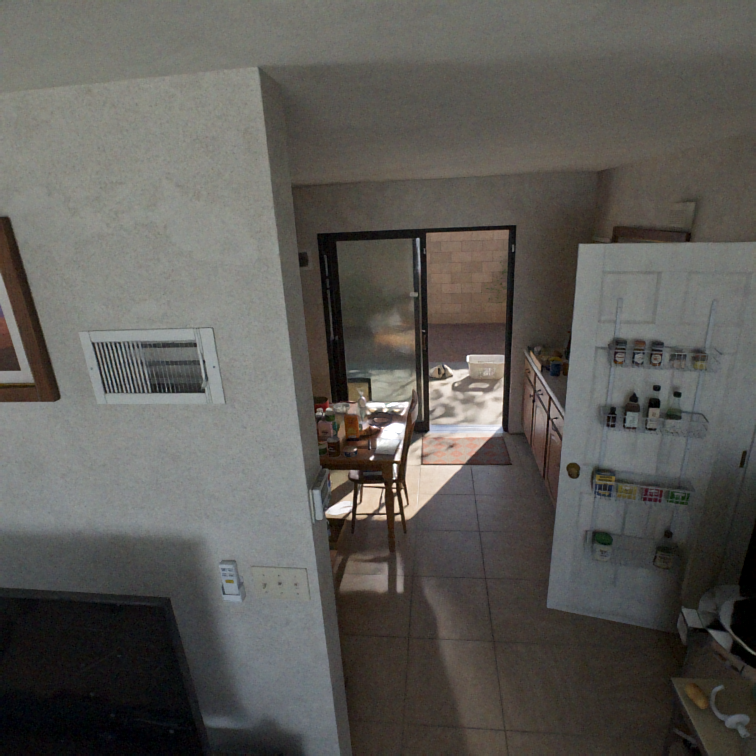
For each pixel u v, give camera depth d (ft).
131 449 3.899
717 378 6.393
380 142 6.098
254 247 3.231
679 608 7.691
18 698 3.931
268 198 3.112
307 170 9.151
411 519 11.341
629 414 6.686
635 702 6.835
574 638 7.943
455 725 6.669
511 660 7.614
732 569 7.399
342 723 5.089
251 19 2.172
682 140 6.982
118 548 4.285
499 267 29.622
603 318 6.655
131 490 4.043
